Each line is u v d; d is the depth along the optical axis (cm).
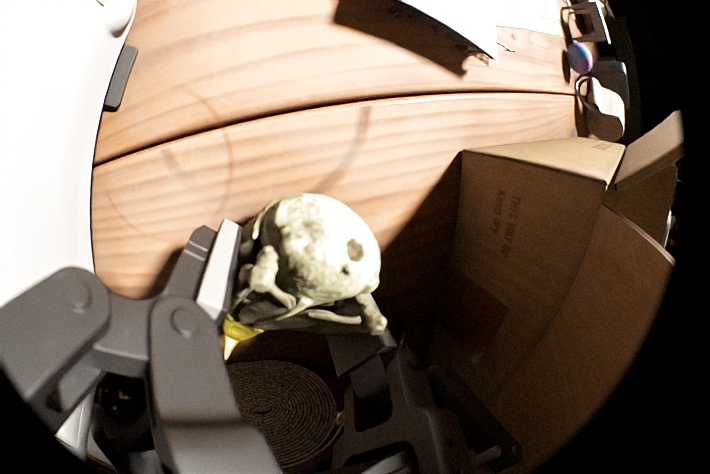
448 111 9.5
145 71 6.6
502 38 9.6
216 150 7.8
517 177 6.7
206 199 8.1
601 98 10.5
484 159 8.5
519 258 6.5
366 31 8.1
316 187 8.9
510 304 6.6
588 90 15.2
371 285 5.6
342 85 8.3
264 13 7.2
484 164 8.5
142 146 7.3
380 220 9.8
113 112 6.5
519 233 6.6
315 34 7.7
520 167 6.5
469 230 9.7
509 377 5.1
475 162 9.1
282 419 6.4
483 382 6.6
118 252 7.5
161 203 7.7
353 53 8.2
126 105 6.7
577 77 12.8
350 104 8.6
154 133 7.2
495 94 10.1
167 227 7.9
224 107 7.6
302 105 8.3
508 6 9.2
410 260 10.7
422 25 8.5
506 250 7.3
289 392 8.1
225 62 7.3
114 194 7.1
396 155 9.3
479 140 10.3
